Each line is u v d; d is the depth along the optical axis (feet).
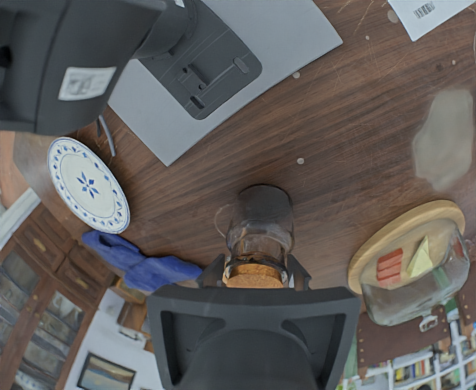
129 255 1.189
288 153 0.670
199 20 0.408
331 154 0.641
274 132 0.636
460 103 0.379
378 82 0.465
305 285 0.347
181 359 0.285
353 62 0.454
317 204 0.771
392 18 0.328
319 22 0.385
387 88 0.466
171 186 0.841
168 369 0.244
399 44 0.370
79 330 2.721
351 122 0.563
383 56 0.413
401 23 0.325
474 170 0.487
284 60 0.470
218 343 0.220
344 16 0.378
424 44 0.332
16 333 1.447
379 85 0.469
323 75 0.501
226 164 0.735
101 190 0.925
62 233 3.454
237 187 0.787
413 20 0.299
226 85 0.508
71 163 0.859
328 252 0.933
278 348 0.197
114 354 3.777
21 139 0.864
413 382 3.857
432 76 0.381
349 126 0.572
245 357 0.176
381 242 0.762
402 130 0.526
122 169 0.836
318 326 0.272
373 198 0.706
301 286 0.364
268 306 0.248
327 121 0.580
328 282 1.109
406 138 0.537
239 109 0.579
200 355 0.207
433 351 3.028
